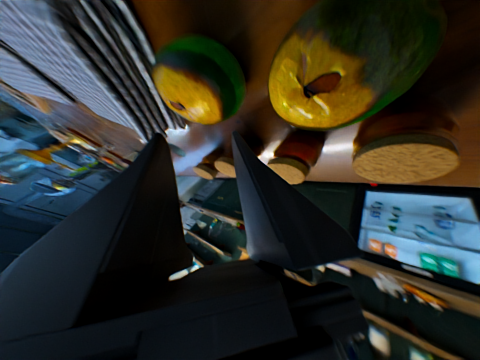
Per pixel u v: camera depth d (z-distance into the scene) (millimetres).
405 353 845
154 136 65
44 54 142
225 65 102
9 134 5713
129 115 175
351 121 81
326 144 169
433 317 895
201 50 94
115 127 419
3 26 130
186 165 462
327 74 63
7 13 113
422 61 56
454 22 72
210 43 98
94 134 604
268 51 114
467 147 116
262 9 95
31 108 659
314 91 69
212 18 110
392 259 812
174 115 221
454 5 69
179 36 131
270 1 91
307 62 62
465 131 108
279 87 77
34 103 469
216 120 136
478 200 842
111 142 606
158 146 62
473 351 766
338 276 1245
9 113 5571
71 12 102
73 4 100
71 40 108
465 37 75
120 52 132
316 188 1500
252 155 62
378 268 806
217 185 2580
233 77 108
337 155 177
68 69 149
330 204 1293
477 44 75
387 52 52
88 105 224
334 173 208
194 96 106
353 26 51
